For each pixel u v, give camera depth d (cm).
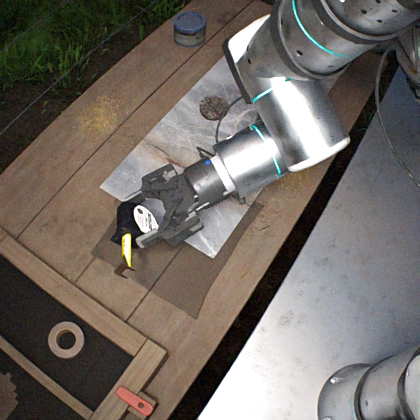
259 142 66.8
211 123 100.9
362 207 88.0
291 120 57.6
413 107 103.2
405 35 57.5
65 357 69.3
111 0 237.0
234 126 100.8
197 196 69.2
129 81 106.7
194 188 67.9
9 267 78.3
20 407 66.1
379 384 50.1
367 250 83.3
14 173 92.1
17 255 77.1
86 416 64.7
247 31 55.9
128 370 68.7
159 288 81.6
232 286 82.7
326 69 47.1
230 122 101.4
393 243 84.4
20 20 240.1
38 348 71.4
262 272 84.3
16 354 68.6
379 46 92.3
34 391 70.6
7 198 89.0
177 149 96.9
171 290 81.5
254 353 72.9
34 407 66.3
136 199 73.9
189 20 110.8
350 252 83.0
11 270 78.0
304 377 71.2
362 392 54.9
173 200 69.2
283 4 44.6
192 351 76.3
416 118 101.4
